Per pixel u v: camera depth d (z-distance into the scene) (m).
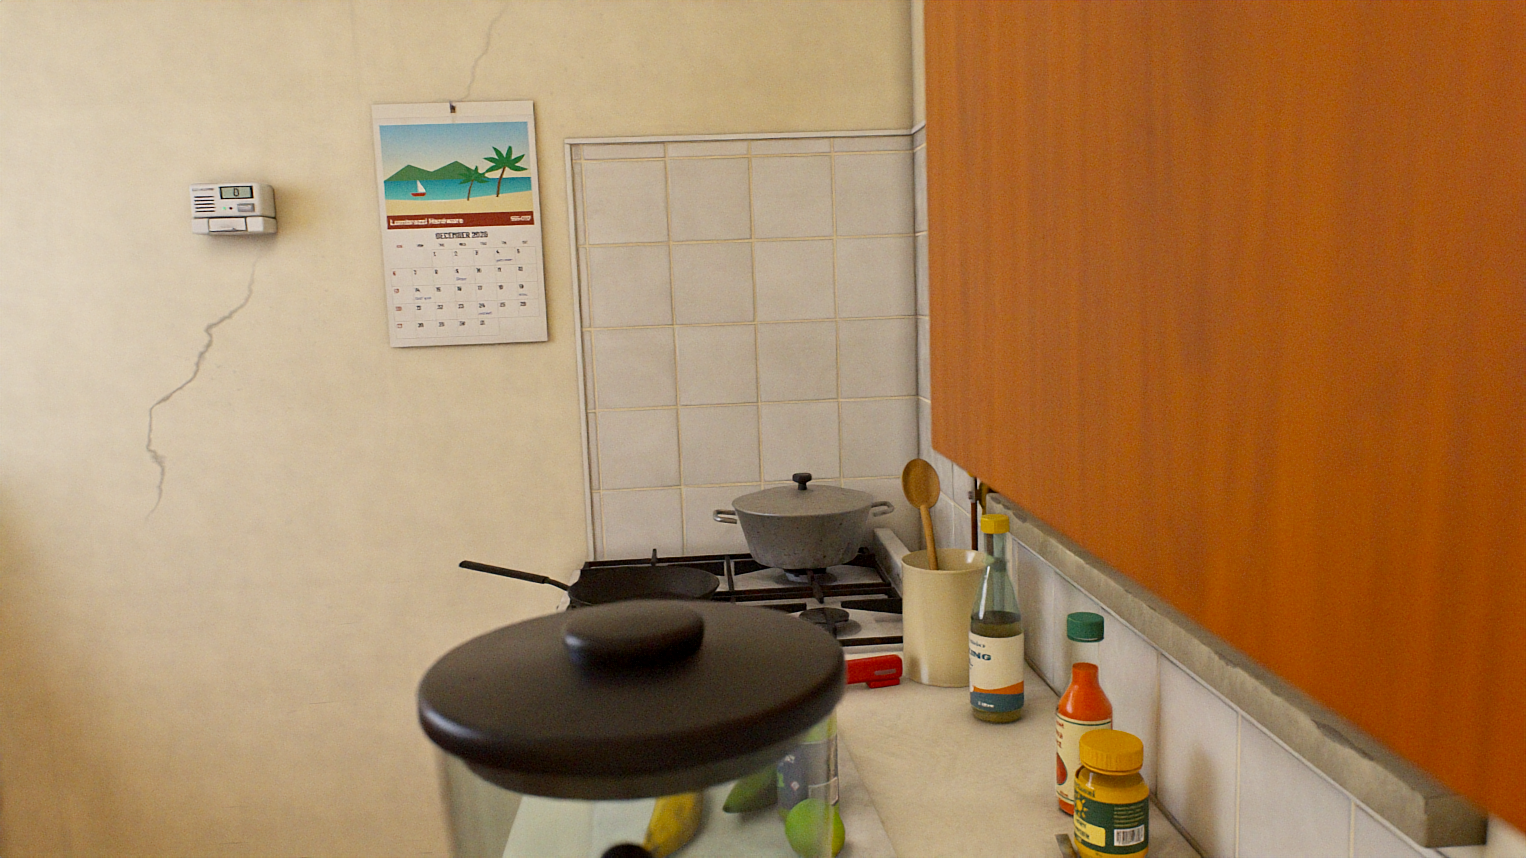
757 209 2.001
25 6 1.873
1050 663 1.338
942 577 1.331
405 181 1.945
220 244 1.944
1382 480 0.174
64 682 2.022
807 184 2.002
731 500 2.065
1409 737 0.170
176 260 1.943
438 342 1.982
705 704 0.337
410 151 1.940
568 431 2.029
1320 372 0.190
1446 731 0.161
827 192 2.006
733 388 2.039
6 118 1.894
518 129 1.948
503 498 2.036
